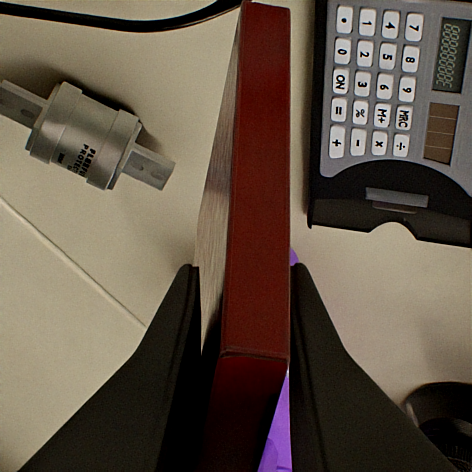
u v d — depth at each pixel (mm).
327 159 416
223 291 173
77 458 146
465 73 378
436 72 381
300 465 170
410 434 148
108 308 518
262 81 213
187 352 173
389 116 395
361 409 154
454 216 433
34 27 419
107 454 146
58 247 499
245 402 169
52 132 414
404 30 372
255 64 216
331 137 407
